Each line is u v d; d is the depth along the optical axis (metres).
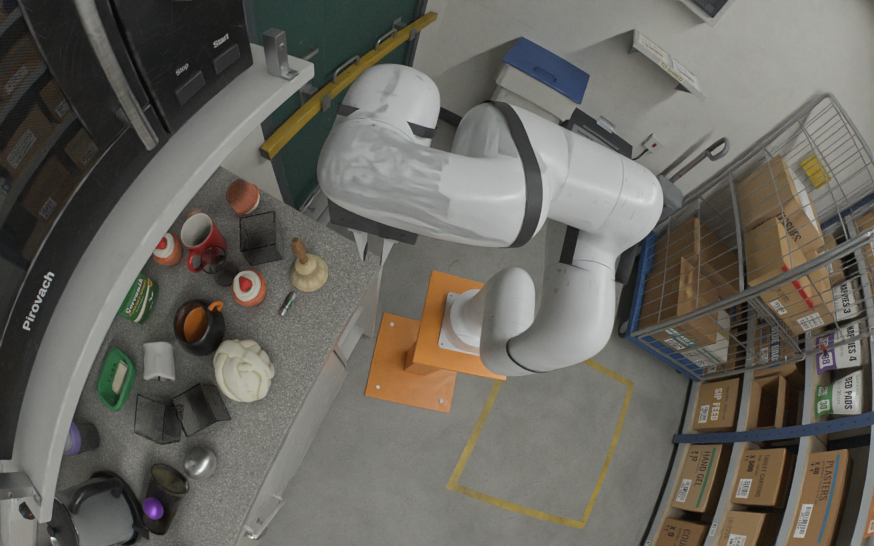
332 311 0.659
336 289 0.676
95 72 0.098
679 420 1.803
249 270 0.582
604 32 1.183
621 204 0.252
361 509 1.255
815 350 0.943
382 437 1.400
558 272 0.328
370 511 1.261
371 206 0.223
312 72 0.296
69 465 0.331
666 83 1.232
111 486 0.311
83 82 0.093
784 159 1.103
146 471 0.423
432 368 1.224
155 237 0.202
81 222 0.143
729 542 0.935
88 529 0.211
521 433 1.556
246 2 0.450
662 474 1.644
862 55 0.389
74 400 0.137
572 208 0.259
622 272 0.336
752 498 0.970
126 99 0.115
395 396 1.469
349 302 0.674
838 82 0.593
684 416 1.823
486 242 0.243
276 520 1.127
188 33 0.156
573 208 0.259
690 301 1.477
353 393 1.438
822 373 1.000
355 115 0.207
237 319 0.600
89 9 0.053
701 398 1.731
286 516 1.149
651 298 1.687
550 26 1.282
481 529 1.337
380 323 1.579
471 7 1.348
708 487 1.294
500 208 0.216
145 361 0.456
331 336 0.642
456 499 1.371
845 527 0.453
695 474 1.446
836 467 0.601
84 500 0.228
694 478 1.433
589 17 1.153
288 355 0.607
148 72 0.144
